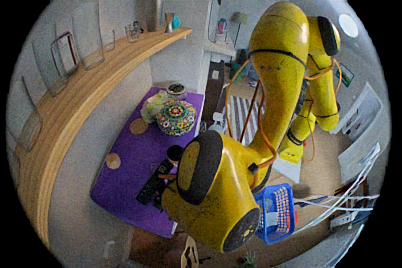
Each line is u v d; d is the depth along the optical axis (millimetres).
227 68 2894
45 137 62
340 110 1582
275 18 104
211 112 1465
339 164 1342
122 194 362
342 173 1132
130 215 316
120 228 548
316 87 261
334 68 1610
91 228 274
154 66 724
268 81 172
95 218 330
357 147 840
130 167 437
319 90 254
